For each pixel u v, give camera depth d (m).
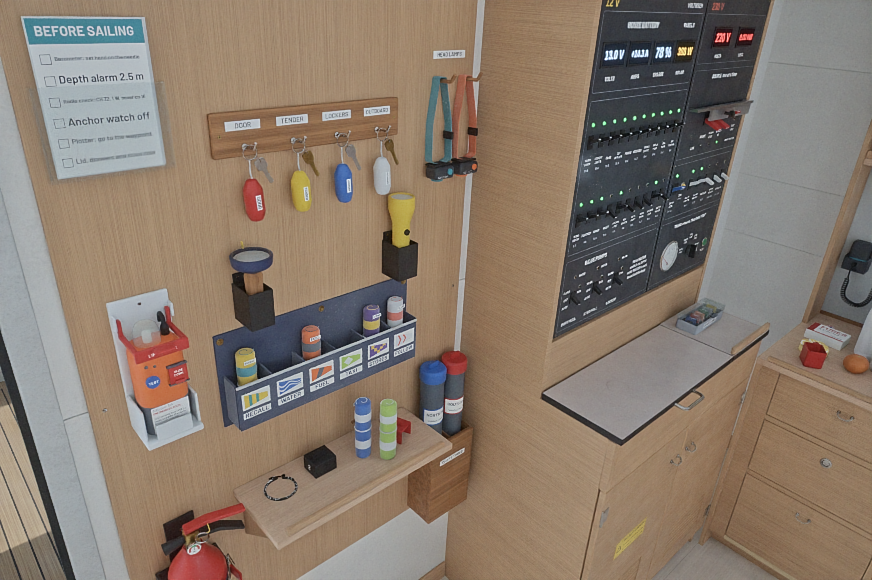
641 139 1.415
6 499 2.287
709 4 1.408
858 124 2.076
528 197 1.375
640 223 1.555
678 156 1.567
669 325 1.850
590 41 1.163
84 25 0.827
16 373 0.946
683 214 1.707
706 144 1.650
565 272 1.395
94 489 1.108
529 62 1.278
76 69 0.839
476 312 1.608
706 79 1.523
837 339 1.965
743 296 2.521
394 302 1.392
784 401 1.900
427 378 1.539
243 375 1.179
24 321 0.928
